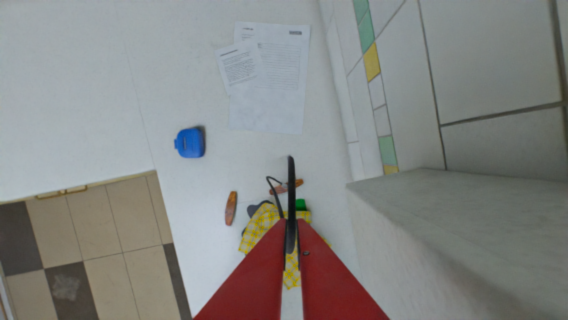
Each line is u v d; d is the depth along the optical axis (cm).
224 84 56.4
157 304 150.3
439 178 19.5
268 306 7.0
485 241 8.5
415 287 11.2
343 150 57.2
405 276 12.2
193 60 56.2
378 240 15.9
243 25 55.5
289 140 57.2
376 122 36.3
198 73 56.4
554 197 11.0
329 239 58.7
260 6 55.3
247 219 58.4
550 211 9.7
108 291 150.2
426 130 24.1
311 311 6.8
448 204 13.0
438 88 21.1
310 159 57.5
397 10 25.0
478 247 8.1
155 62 56.3
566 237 7.7
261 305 7.0
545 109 13.0
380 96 33.0
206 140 57.4
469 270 7.2
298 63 55.9
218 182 58.1
